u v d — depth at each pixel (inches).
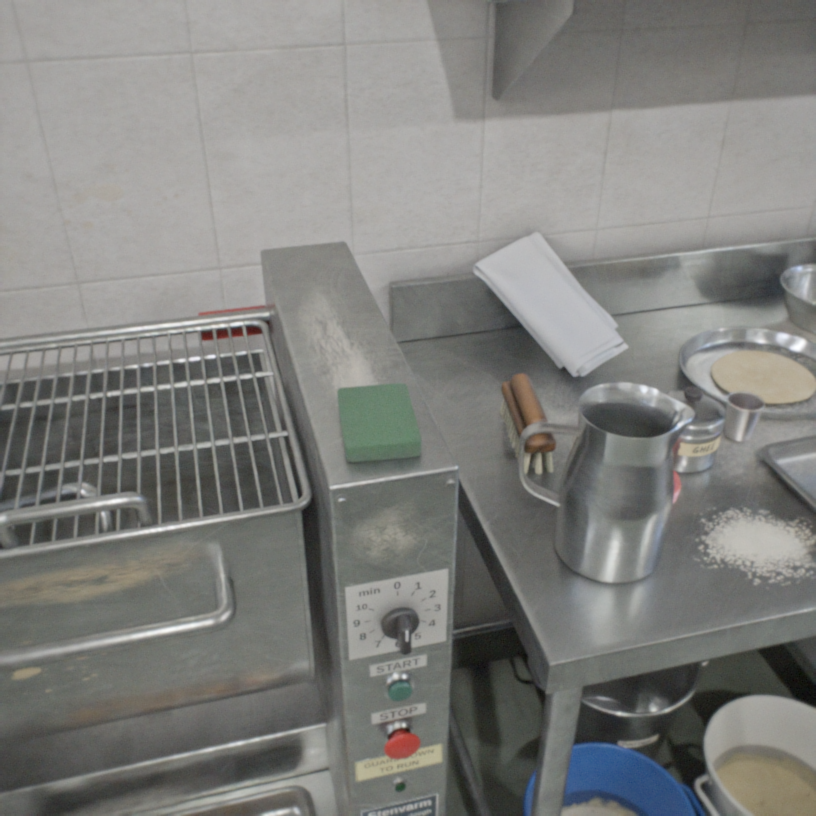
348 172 49.85
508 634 75.42
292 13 44.63
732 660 76.98
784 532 40.21
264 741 47.85
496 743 70.08
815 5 51.38
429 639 34.96
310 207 50.41
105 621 34.99
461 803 65.81
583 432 35.16
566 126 51.61
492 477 43.73
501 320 56.04
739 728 62.77
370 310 40.29
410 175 50.86
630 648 34.73
